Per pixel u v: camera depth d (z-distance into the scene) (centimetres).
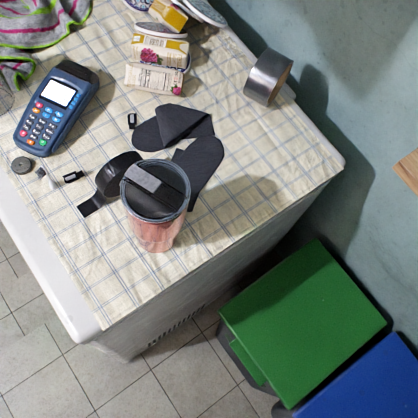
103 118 80.3
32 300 148.9
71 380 141.1
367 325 114.2
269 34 99.7
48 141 74.7
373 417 106.1
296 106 86.1
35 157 76.1
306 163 81.3
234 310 112.0
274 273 116.7
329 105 95.3
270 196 78.0
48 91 76.6
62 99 76.3
